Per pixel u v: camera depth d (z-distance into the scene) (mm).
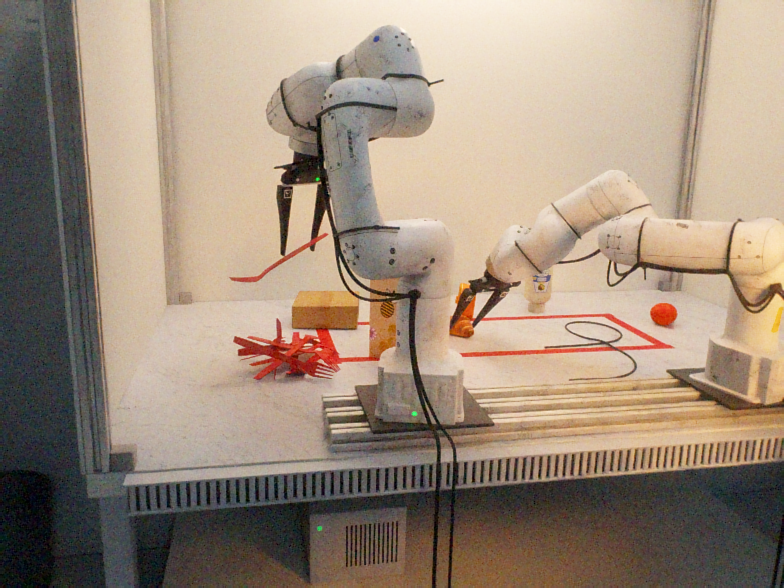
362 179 896
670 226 1071
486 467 971
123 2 1248
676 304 1876
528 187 1901
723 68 1831
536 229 1269
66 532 1929
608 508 1819
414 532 1690
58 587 1814
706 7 1853
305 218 1799
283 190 1200
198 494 898
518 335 1552
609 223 1139
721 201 1852
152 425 1041
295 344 1348
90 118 968
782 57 1628
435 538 948
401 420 982
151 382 1217
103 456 889
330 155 919
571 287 1997
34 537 1721
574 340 1523
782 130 1633
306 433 1025
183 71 1661
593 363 1371
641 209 1197
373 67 987
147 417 1070
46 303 1779
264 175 1754
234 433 1020
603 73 1869
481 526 1723
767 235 1003
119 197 1163
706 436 1052
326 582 1496
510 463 977
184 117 1685
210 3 1638
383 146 1797
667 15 1867
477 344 1479
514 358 1391
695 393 1136
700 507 1834
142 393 1166
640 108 1913
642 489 1921
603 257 1995
